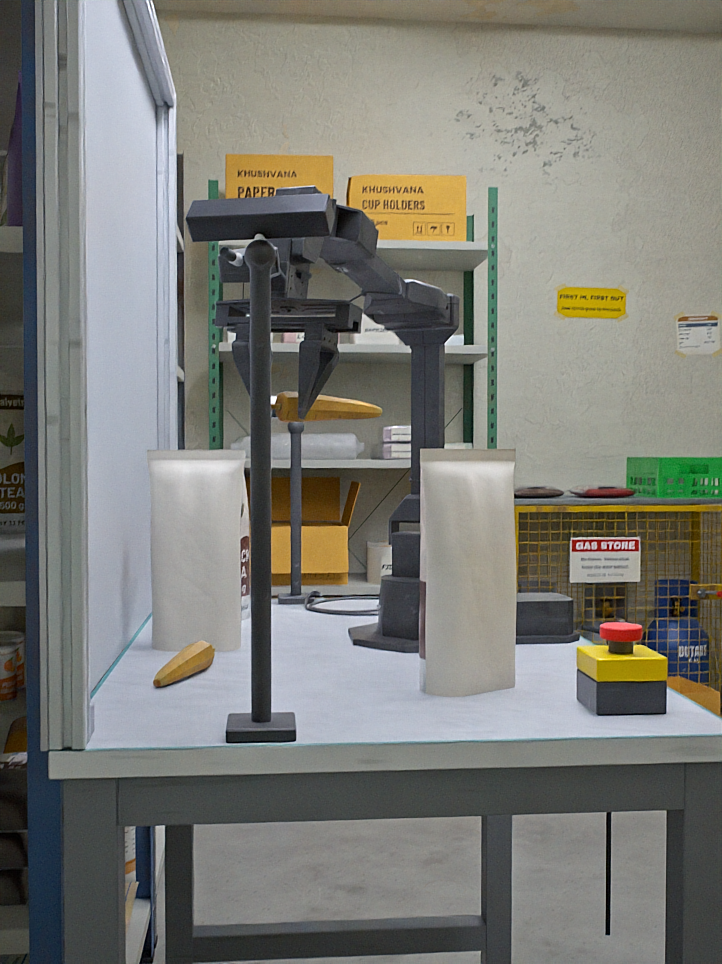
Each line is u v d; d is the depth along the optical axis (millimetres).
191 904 1763
